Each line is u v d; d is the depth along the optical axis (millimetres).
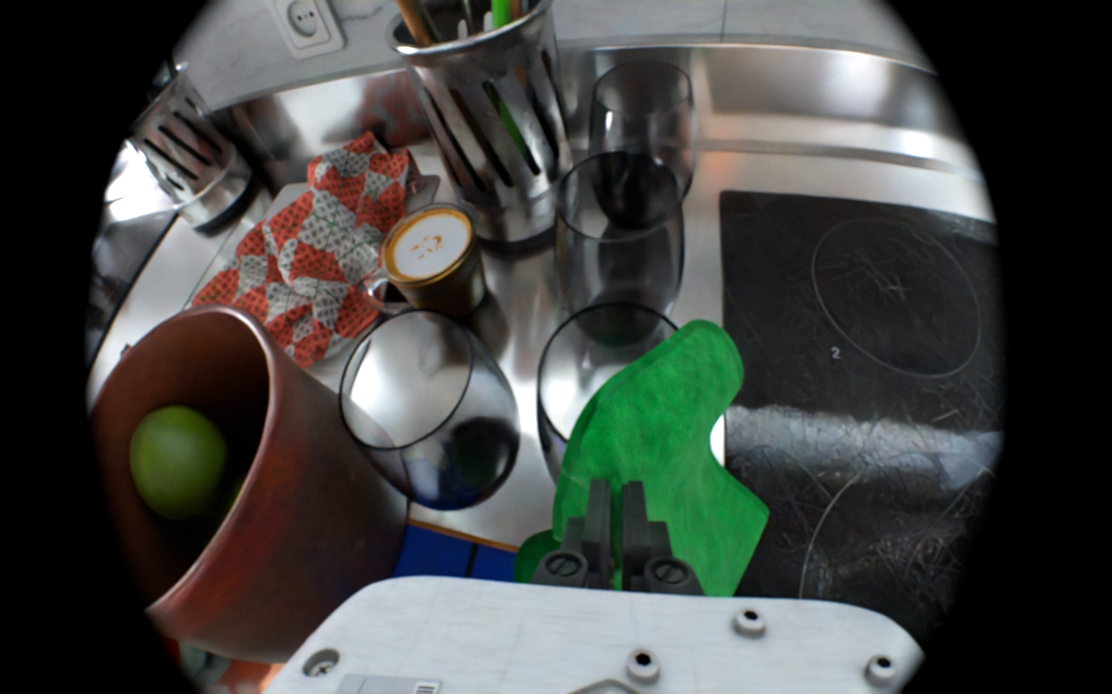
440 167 492
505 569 263
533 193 355
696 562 187
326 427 225
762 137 408
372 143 496
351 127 504
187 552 261
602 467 139
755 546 230
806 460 259
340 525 220
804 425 270
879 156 381
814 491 249
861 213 347
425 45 254
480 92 279
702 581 187
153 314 472
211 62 470
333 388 356
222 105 510
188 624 151
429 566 271
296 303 390
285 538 184
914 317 291
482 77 271
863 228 339
